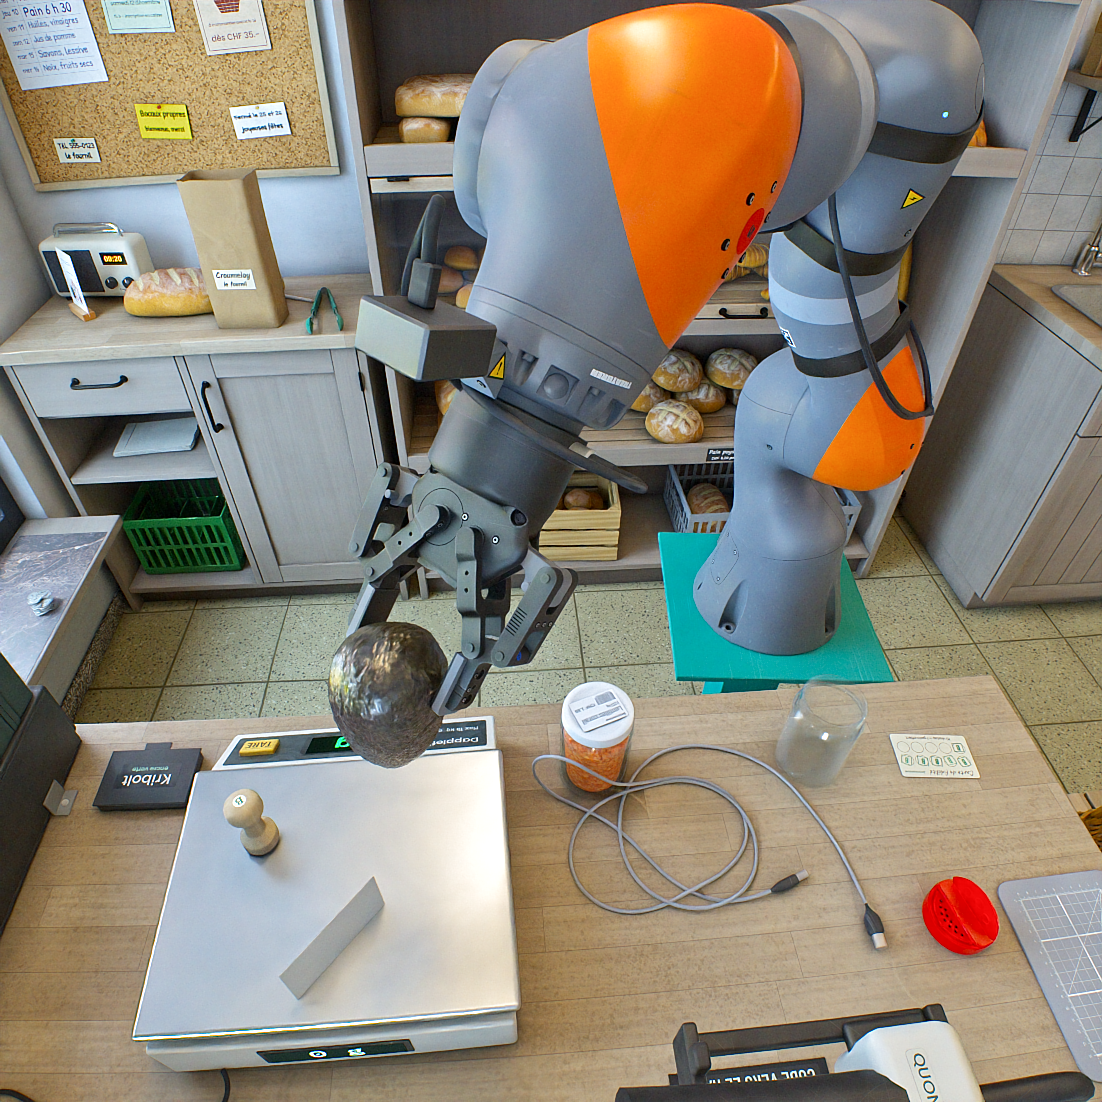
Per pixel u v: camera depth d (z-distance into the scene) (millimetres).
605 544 2188
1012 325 1914
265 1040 530
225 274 1566
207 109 1616
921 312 1900
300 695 1980
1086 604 2239
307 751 736
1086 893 680
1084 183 1864
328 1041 533
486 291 339
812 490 1012
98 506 1995
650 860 714
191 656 2079
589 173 303
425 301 292
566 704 721
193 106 1609
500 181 334
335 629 2161
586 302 320
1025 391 1881
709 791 774
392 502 419
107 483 2047
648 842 732
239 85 1589
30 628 1559
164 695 1975
